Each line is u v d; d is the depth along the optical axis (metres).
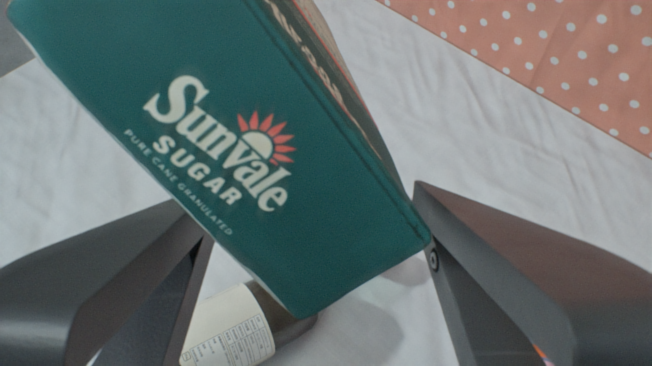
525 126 0.637
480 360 0.108
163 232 0.104
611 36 0.551
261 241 0.115
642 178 0.595
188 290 0.121
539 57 0.629
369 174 0.110
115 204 0.583
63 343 0.071
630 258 0.543
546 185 0.592
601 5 0.538
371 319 0.511
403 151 0.619
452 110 0.652
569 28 0.579
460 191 0.588
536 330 0.080
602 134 0.630
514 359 0.108
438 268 0.127
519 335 0.112
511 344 0.110
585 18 0.558
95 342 0.079
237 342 0.428
